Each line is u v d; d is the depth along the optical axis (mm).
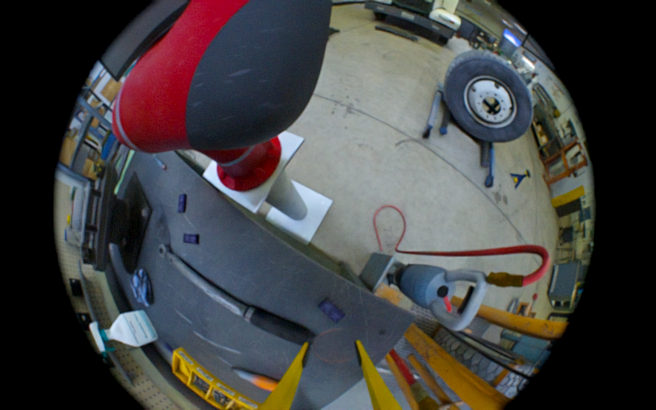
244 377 179
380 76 1532
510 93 491
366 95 1443
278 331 203
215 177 419
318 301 242
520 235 1021
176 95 50
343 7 2966
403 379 502
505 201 1130
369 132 1329
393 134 1320
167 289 246
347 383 195
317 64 80
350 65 1597
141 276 223
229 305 218
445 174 1222
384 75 1538
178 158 321
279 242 266
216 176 419
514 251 151
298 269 255
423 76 1562
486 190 1171
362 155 1279
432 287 290
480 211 1130
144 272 240
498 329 779
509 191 1152
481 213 1125
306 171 1265
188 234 265
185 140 83
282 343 224
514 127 693
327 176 1249
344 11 2672
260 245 266
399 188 1208
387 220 1159
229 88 59
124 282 242
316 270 254
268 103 78
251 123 85
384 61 1634
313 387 195
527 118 478
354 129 1340
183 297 243
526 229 1022
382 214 1170
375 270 551
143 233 273
